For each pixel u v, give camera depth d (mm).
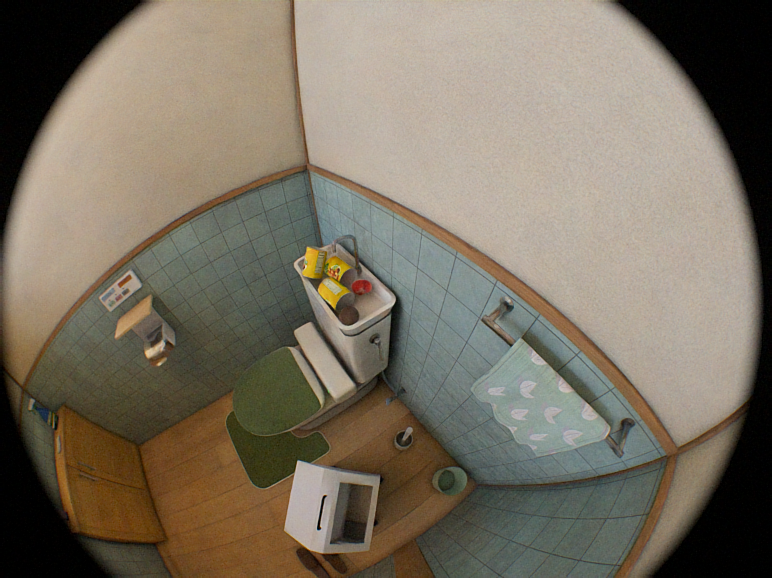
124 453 690
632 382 208
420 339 779
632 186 131
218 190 676
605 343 248
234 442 1132
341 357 1031
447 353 675
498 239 363
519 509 473
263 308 1176
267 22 298
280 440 1180
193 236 705
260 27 303
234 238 843
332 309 755
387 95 361
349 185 657
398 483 1041
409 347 886
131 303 612
